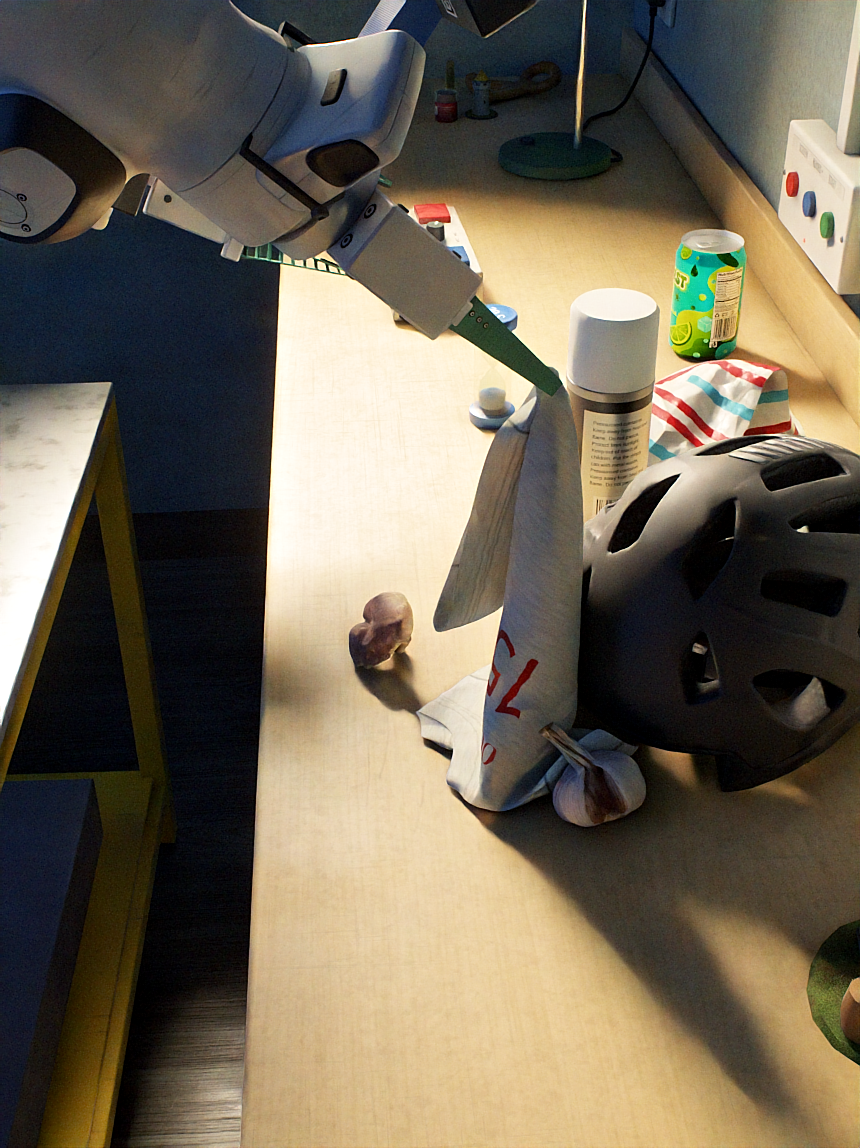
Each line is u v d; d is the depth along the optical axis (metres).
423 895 0.825
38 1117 1.545
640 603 0.863
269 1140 0.693
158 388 2.573
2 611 1.322
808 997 0.761
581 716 0.957
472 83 2.076
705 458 0.887
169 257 2.439
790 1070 0.724
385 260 0.682
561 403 0.825
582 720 0.954
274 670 1.002
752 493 0.856
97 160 0.649
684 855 0.850
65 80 0.614
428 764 0.919
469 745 0.920
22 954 1.627
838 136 1.316
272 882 0.834
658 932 0.800
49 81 0.618
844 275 1.277
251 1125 0.700
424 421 1.308
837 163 1.285
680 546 0.851
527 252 1.650
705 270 1.350
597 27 2.277
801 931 0.800
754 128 1.646
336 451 1.262
